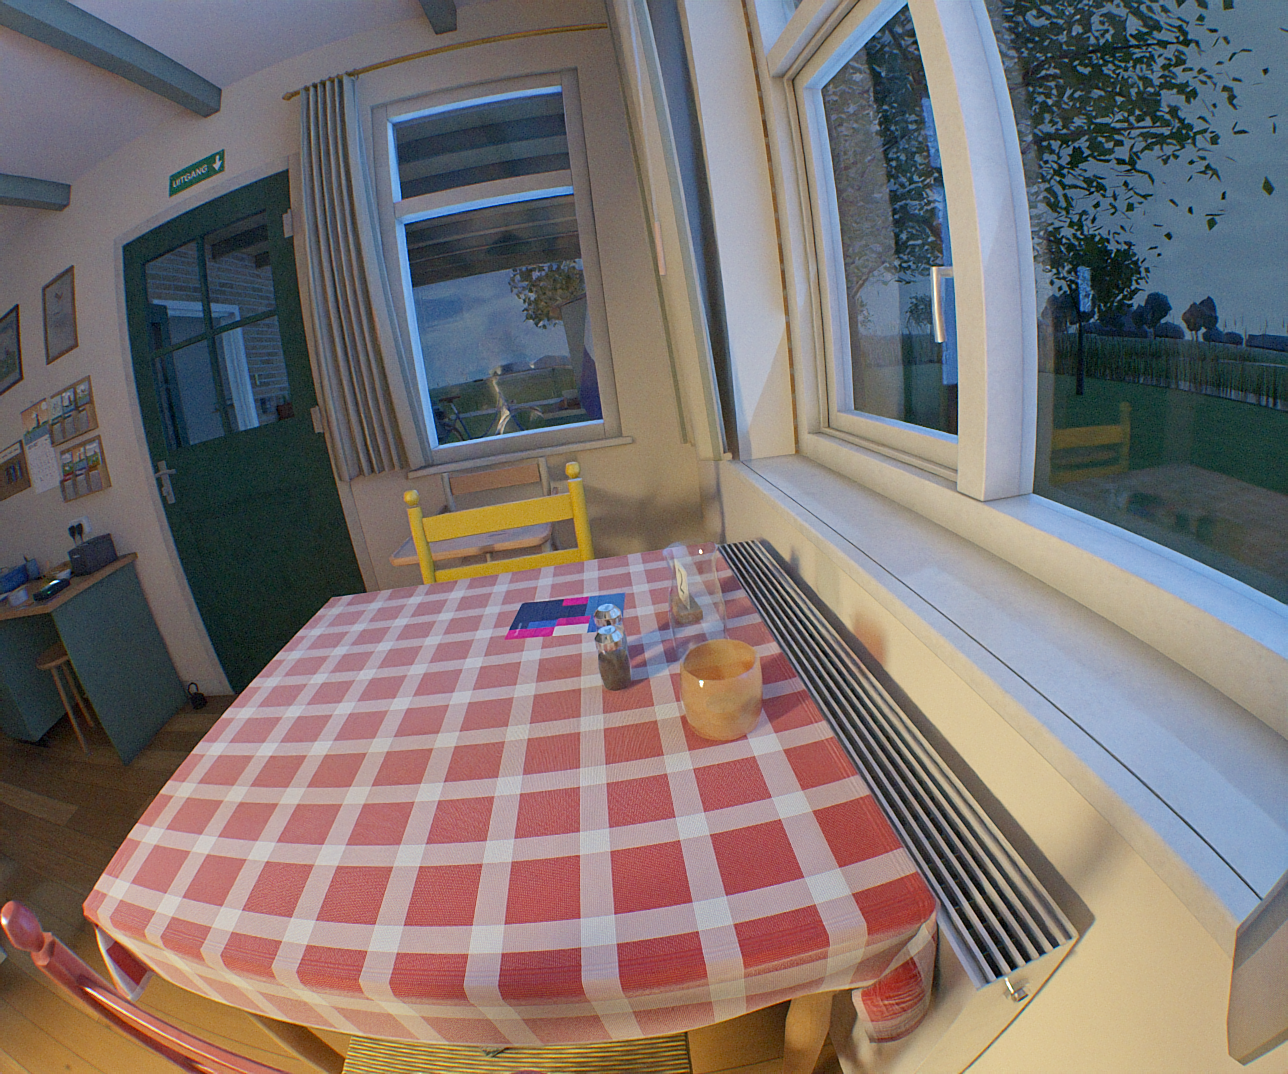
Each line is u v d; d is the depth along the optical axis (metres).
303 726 0.584
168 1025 0.120
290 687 0.674
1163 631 0.358
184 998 0.614
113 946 0.249
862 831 0.383
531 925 0.332
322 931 0.309
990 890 0.322
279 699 0.643
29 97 0.482
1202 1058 0.102
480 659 0.726
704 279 1.327
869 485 0.945
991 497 0.633
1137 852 0.220
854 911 0.314
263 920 0.306
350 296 1.502
